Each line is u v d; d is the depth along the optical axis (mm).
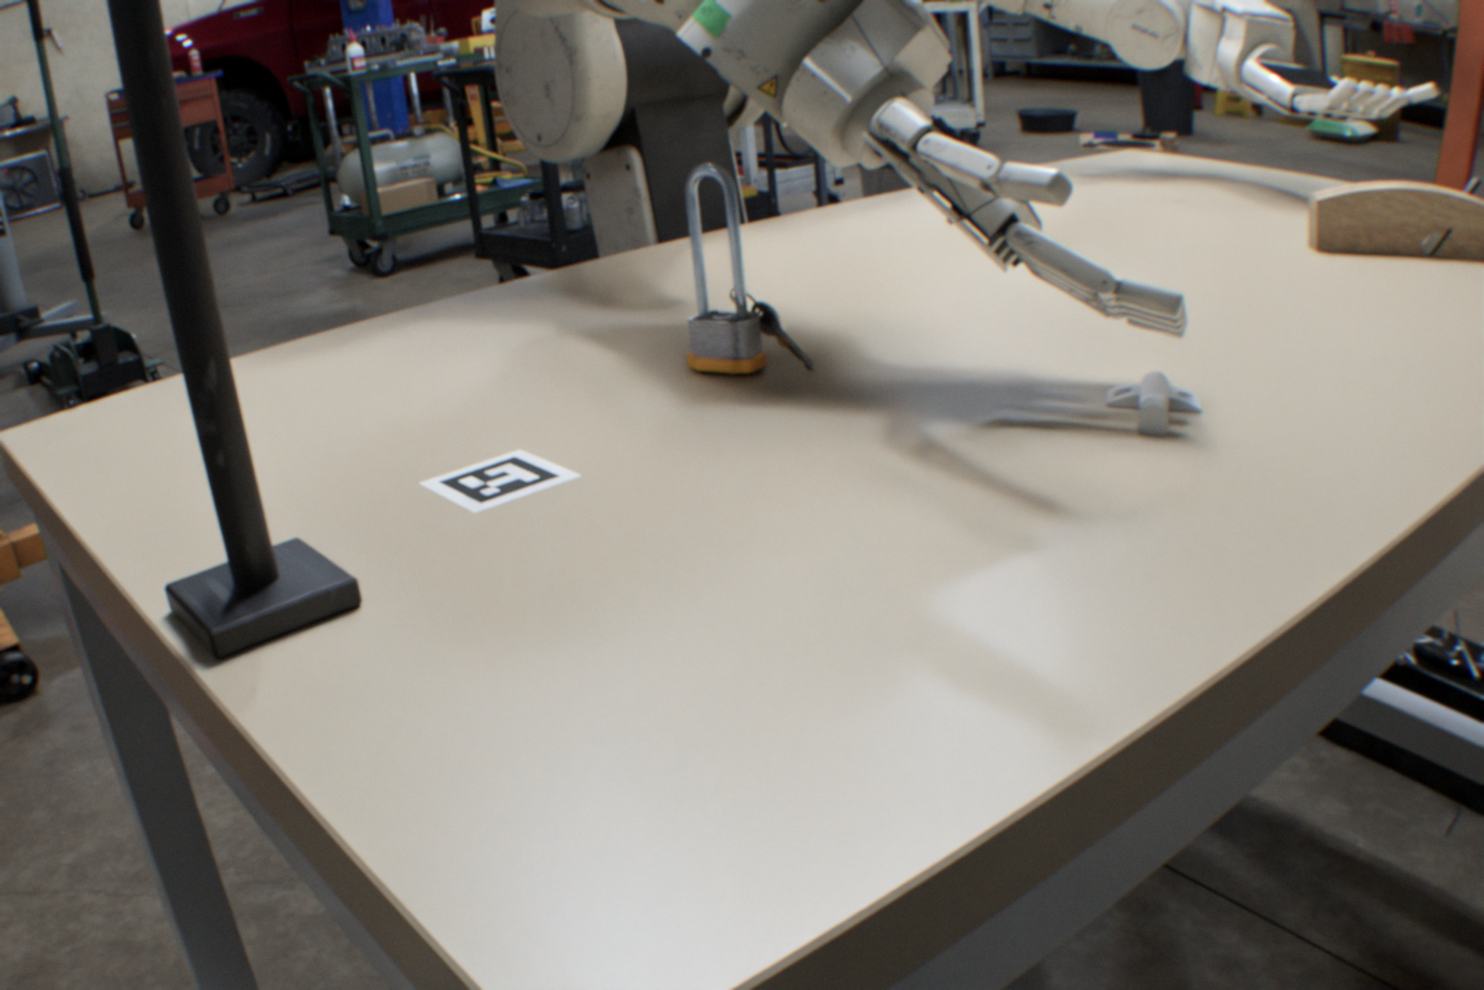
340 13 9103
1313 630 388
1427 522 431
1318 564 407
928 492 504
